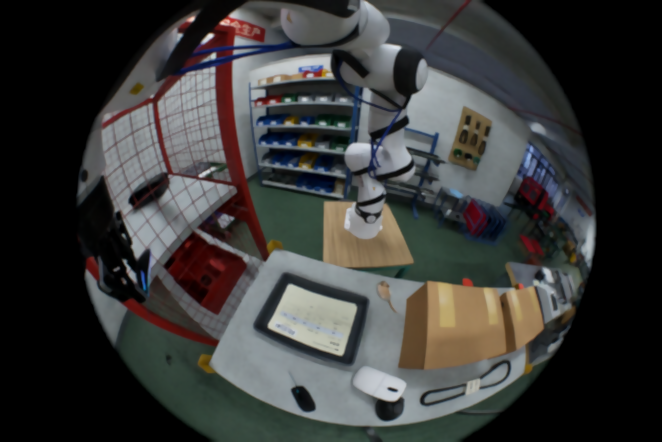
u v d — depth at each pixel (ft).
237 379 0.575
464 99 4.049
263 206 7.139
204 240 2.504
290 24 0.234
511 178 4.990
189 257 1.871
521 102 4.414
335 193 7.788
